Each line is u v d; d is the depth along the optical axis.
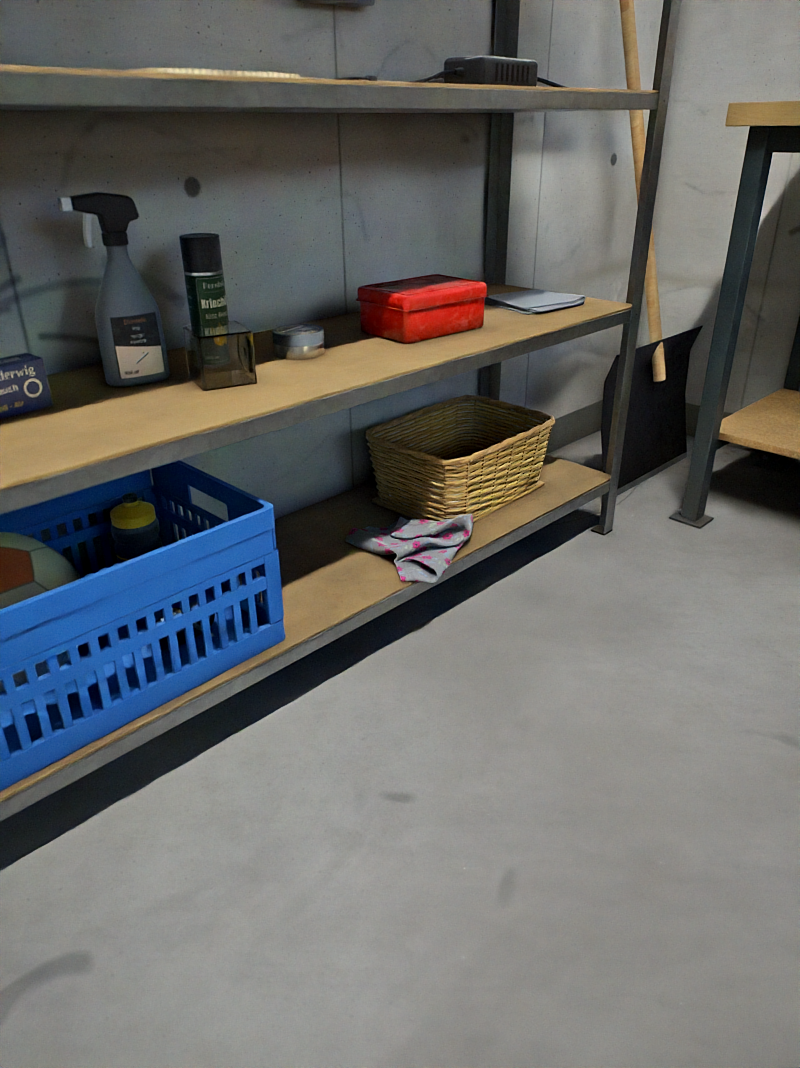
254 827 1.083
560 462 1.869
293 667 1.400
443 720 1.273
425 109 1.142
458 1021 0.849
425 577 1.388
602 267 2.185
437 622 1.523
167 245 1.283
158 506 1.381
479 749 1.214
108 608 0.986
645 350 1.941
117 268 1.079
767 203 2.047
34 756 0.975
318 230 1.480
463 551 1.484
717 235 2.161
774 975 0.893
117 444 0.934
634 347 1.657
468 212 1.746
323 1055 0.819
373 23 1.422
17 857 1.044
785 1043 0.828
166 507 1.374
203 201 1.302
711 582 1.648
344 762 1.191
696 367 2.325
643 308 2.382
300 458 1.630
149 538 1.263
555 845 1.052
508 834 1.069
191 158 1.265
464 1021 0.849
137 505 1.257
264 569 1.154
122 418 1.017
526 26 1.690
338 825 1.085
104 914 0.967
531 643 1.459
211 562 1.080
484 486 1.559
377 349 1.319
